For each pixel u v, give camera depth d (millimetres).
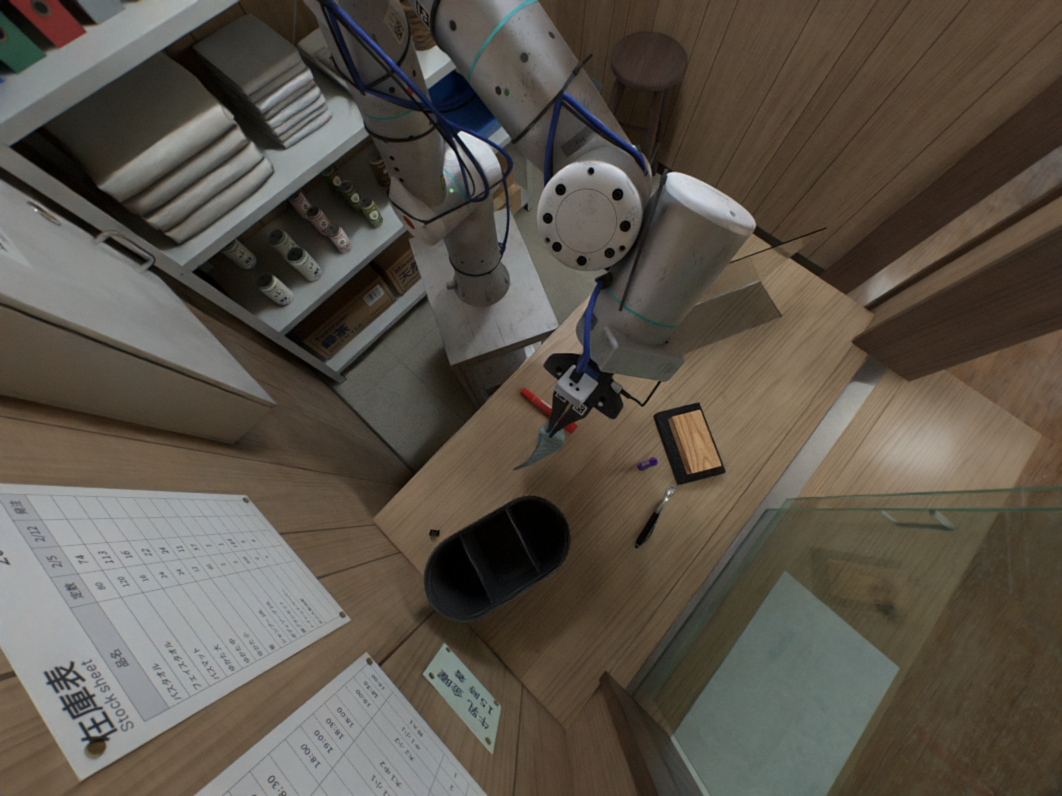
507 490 829
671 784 475
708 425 859
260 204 1066
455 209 743
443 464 847
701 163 1981
